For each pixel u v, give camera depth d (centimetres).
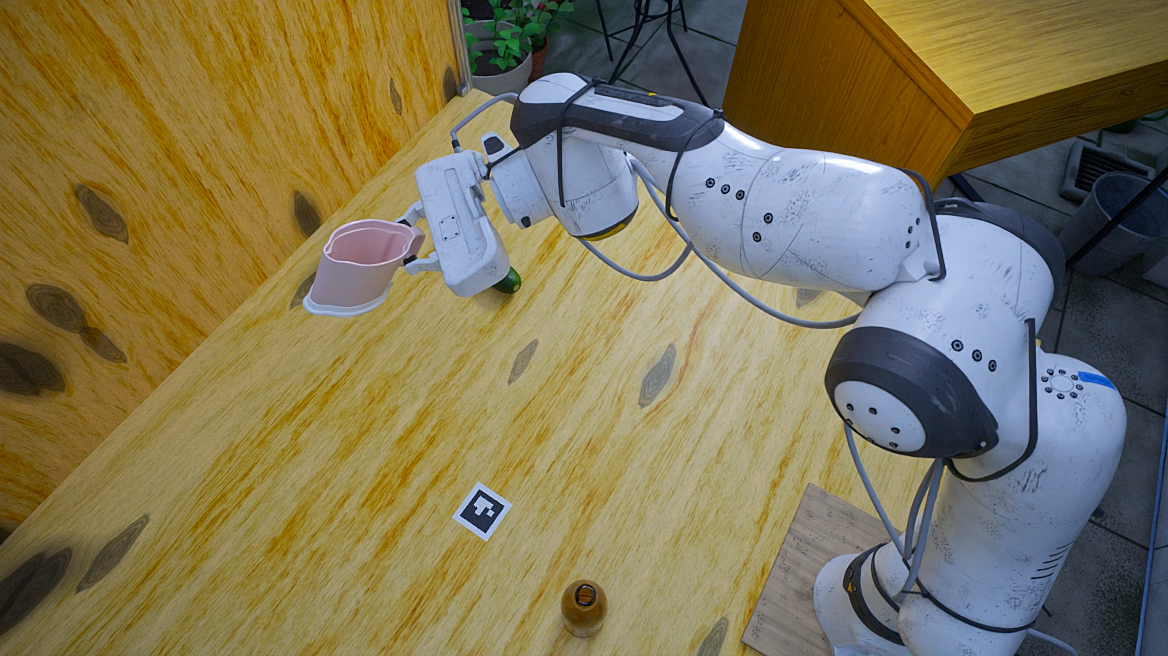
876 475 106.7
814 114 150.3
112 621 93.0
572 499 103.8
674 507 103.4
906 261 46.2
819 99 146.9
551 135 65.4
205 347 116.1
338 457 106.4
